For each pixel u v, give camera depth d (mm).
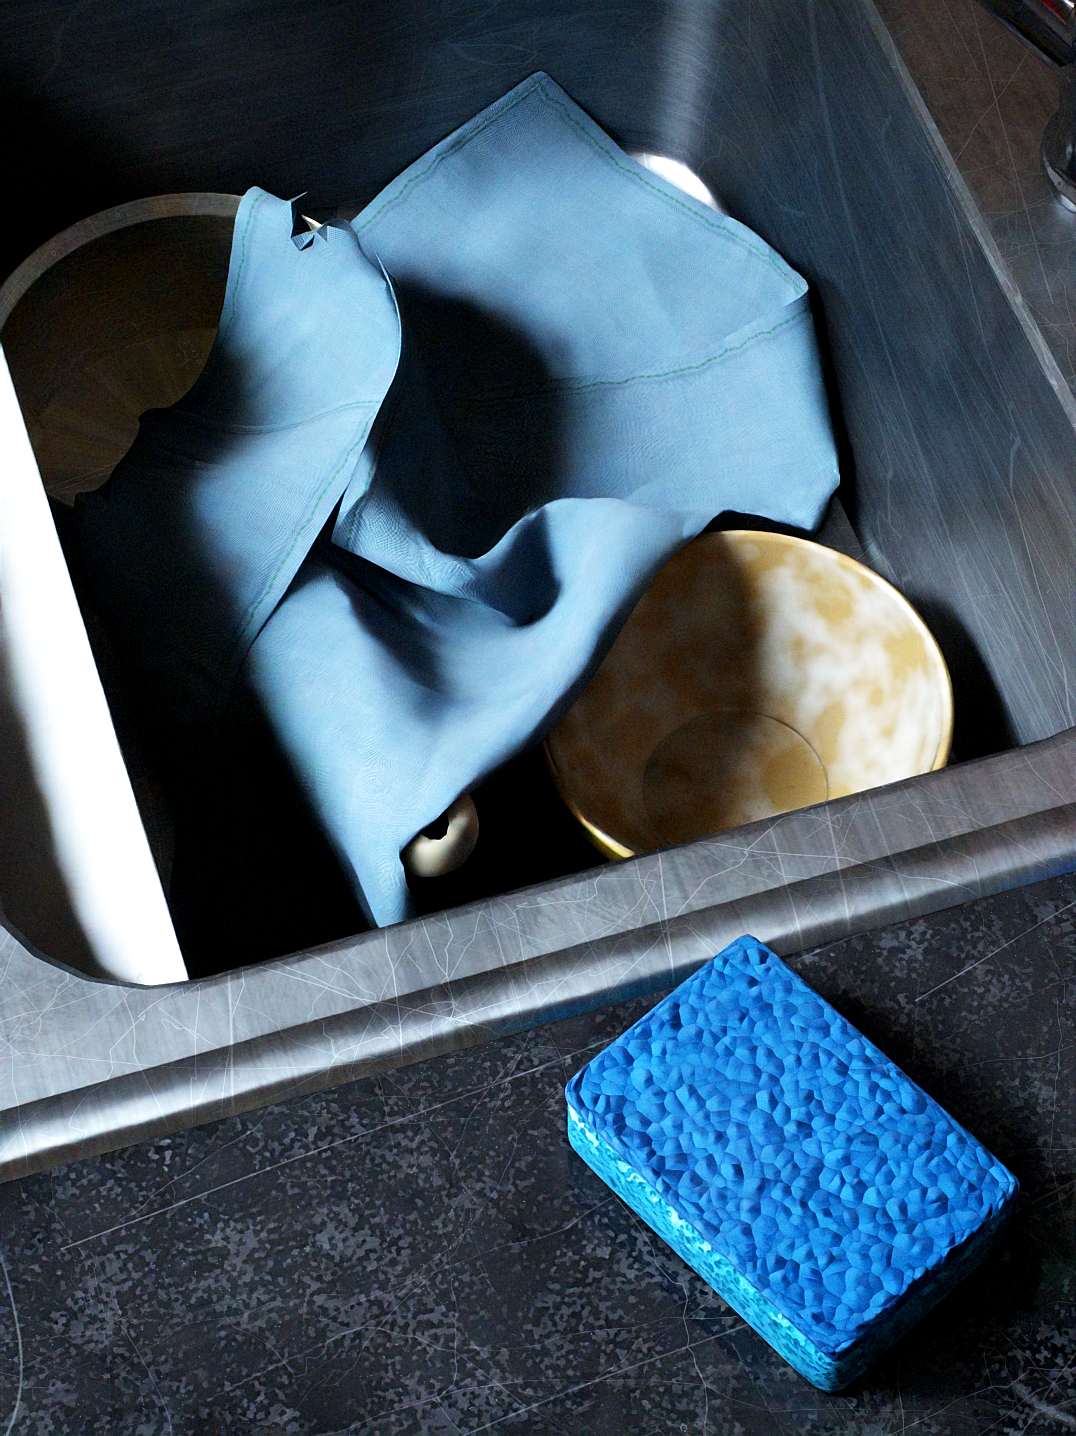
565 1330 792
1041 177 976
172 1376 787
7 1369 788
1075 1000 836
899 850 857
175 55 1113
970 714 1068
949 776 869
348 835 968
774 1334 777
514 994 835
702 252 1183
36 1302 797
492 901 851
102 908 888
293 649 1004
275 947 1033
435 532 1064
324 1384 785
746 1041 797
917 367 1042
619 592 1009
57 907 888
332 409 1073
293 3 1111
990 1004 836
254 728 1013
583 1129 797
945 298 1004
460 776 950
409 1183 812
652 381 1148
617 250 1183
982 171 977
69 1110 819
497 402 1145
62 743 916
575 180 1200
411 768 957
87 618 1105
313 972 840
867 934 847
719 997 804
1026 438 967
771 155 1132
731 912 847
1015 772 869
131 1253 803
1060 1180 811
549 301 1169
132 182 1153
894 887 850
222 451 1084
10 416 975
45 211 1151
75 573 1086
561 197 1197
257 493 1037
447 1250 803
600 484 1126
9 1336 793
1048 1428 778
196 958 1033
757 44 1119
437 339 1161
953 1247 770
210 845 1049
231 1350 790
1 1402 784
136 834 900
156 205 1109
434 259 1180
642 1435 778
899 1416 780
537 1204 809
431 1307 795
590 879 854
